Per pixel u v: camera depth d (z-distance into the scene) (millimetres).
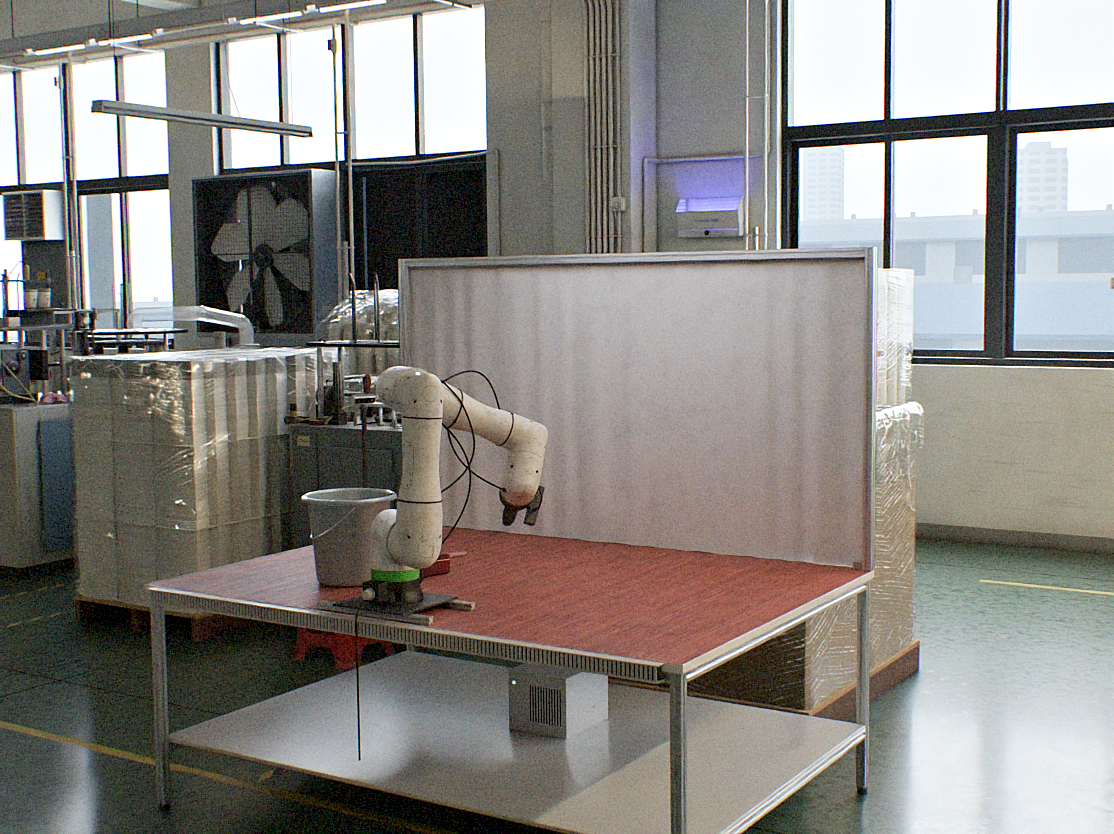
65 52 12993
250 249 11516
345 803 4478
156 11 12319
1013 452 8661
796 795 4504
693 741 4337
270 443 6995
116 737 5167
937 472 8925
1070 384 8448
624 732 4432
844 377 4486
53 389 8921
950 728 5164
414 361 5398
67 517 8139
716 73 9520
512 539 5077
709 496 4773
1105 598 7251
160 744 4407
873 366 4391
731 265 4655
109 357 6951
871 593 5513
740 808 3777
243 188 11738
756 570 4477
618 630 3716
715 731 4431
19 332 8681
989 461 8744
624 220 9574
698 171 9650
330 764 4163
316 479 6725
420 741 4366
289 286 11319
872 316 4373
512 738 4385
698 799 3847
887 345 7312
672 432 4827
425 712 4664
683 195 9726
